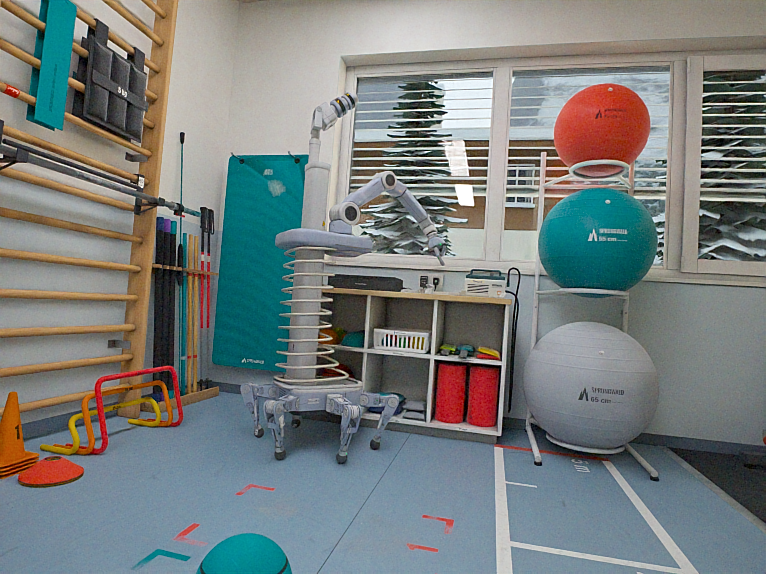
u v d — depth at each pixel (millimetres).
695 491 1826
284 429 2330
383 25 2987
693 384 2463
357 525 1374
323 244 2015
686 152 2629
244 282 3005
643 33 2615
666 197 2667
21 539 1147
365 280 2619
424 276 2783
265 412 1822
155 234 2593
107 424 2179
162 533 1241
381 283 2596
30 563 1052
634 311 2552
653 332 2523
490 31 2822
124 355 2271
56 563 1062
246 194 3036
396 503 1548
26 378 1896
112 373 2347
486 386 2365
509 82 2911
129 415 2308
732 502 1722
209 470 1715
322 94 3060
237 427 2302
